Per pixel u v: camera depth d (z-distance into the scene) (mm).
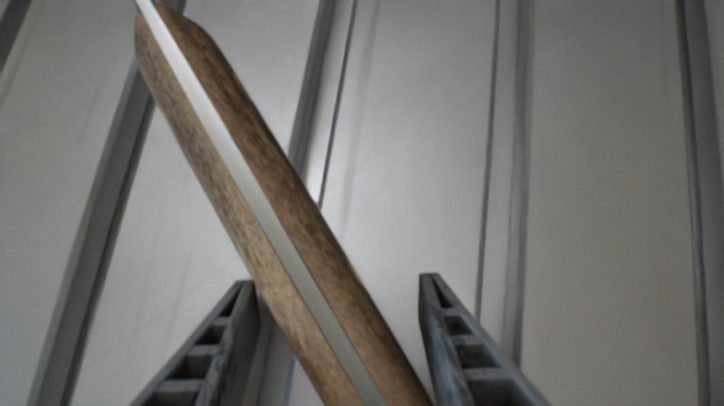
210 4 136
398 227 114
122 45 134
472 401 65
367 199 117
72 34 136
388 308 109
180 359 76
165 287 113
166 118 89
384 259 112
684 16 142
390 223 115
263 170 84
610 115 120
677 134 118
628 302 107
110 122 127
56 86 131
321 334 81
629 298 107
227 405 75
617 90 122
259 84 128
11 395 107
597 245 111
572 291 108
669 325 105
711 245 117
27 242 118
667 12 128
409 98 124
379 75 127
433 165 119
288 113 125
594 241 111
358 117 123
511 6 145
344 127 123
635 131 119
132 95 132
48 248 117
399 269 111
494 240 124
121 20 137
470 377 70
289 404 104
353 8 135
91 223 121
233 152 84
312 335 81
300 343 82
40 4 140
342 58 143
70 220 119
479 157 119
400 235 114
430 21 131
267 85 128
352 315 82
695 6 135
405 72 127
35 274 115
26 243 118
